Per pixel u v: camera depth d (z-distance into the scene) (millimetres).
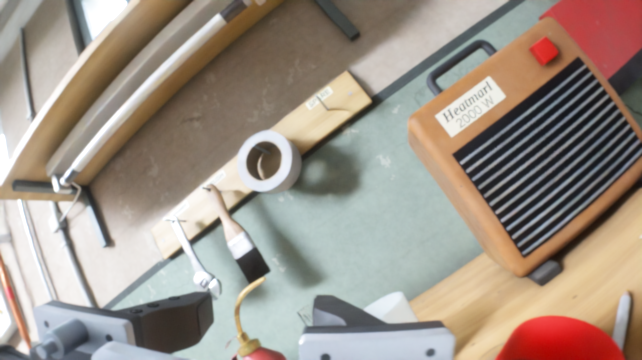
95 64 536
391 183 619
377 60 644
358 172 637
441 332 82
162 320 125
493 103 331
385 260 610
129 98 582
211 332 693
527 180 315
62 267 853
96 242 811
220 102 731
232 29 697
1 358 72
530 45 323
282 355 461
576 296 229
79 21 987
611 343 103
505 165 322
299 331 641
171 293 729
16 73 1051
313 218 652
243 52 727
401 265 601
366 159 635
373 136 635
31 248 914
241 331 467
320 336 84
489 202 324
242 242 615
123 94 590
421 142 358
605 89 295
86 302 783
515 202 316
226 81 732
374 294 609
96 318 85
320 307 135
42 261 889
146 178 773
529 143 317
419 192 604
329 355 81
